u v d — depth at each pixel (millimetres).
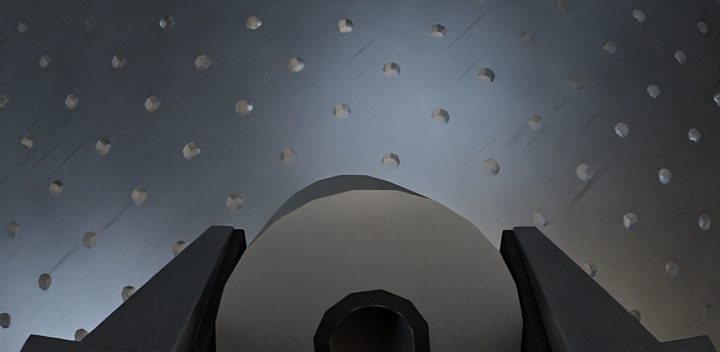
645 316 376
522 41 457
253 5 456
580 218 400
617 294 382
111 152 419
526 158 414
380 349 95
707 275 383
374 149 417
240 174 413
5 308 382
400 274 82
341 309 81
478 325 82
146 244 398
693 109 425
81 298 386
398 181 410
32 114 430
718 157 412
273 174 413
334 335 96
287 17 452
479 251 82
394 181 410
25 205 407
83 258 395
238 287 80
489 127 422
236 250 97
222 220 403
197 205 406
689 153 413
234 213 404
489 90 431
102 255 395
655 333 372
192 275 86
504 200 405
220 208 406
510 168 412
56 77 440
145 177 413
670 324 373
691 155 413
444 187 408
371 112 426
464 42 443
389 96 430
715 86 432
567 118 423
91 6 460
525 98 428
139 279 390
